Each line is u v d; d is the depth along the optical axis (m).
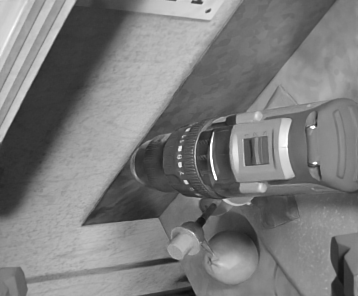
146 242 0.958
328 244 0.690
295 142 0.424
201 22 0.628
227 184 0.484
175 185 0.521
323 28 0.690
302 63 0.712
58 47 0.576
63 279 0.944
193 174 0.498
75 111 0.656
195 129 0.504
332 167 0.414
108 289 1.038
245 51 0.682
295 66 0.719
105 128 0.699
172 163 0.514
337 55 0.678
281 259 0.737
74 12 0.551
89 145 0.711
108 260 0.954
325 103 0.423
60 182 0.744
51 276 0.921
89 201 0.803
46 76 0.599
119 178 0.777
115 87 0.652
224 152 0.467
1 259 0.826
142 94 0.679
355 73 0.662
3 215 0.749
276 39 0.687
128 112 0.694
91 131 0.693
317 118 0.417
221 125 0.489
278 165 0.432
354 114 0.421
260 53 0.695
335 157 0.414
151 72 0.657
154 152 0.540
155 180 0.543
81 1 0.538
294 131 0.426
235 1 0.624
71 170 0.735
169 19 0.607
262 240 0.757
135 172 0.563
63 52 0.583
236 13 0.628
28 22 0.239
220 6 0.621
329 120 0.416
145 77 0.659
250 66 0.707
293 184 0.439
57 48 0.576
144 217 0.880
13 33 0.240
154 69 0.655
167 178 0.525
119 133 0.717
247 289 0.781
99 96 0.653
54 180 0.736
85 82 0.628
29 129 0.648
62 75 0.607
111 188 0.787
